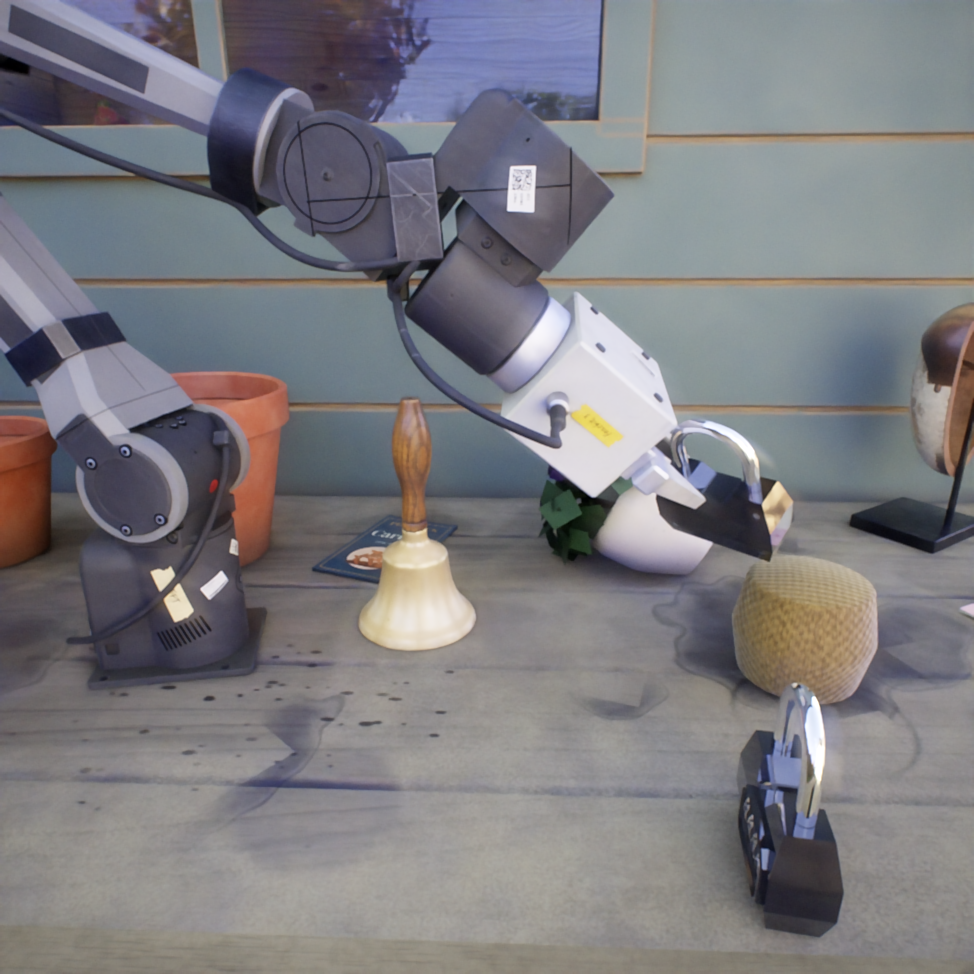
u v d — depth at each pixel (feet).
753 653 1.316
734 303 2.173
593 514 1.728
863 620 1.238
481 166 1.038
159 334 2.279
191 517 1.335
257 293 2.222
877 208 2.063
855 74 1.952
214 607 1.399
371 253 1.089
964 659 1.458
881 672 1.421
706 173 2.050
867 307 2.161
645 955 0.855
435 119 5.651
